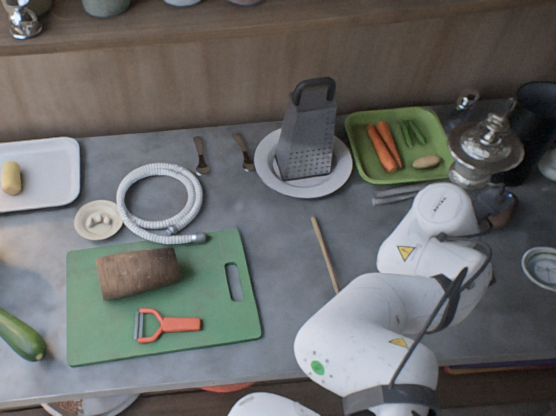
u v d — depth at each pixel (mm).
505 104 1387
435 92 1390
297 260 1161
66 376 1040
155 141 1367
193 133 1378
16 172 1284
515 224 1191
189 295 1111
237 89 1327
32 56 1212
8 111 1326
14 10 934
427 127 1350
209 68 1272
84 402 1677
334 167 1285
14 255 1195
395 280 695
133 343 1058
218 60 1257
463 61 1322
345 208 1231
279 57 1265
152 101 1335
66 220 1242
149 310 1083
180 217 1217
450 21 1233
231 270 1153
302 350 625
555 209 1208
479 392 1656
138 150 1353
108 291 1065
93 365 1050
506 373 1685
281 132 1259
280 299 1112
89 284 1134
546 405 1832
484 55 1315
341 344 597
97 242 1206
